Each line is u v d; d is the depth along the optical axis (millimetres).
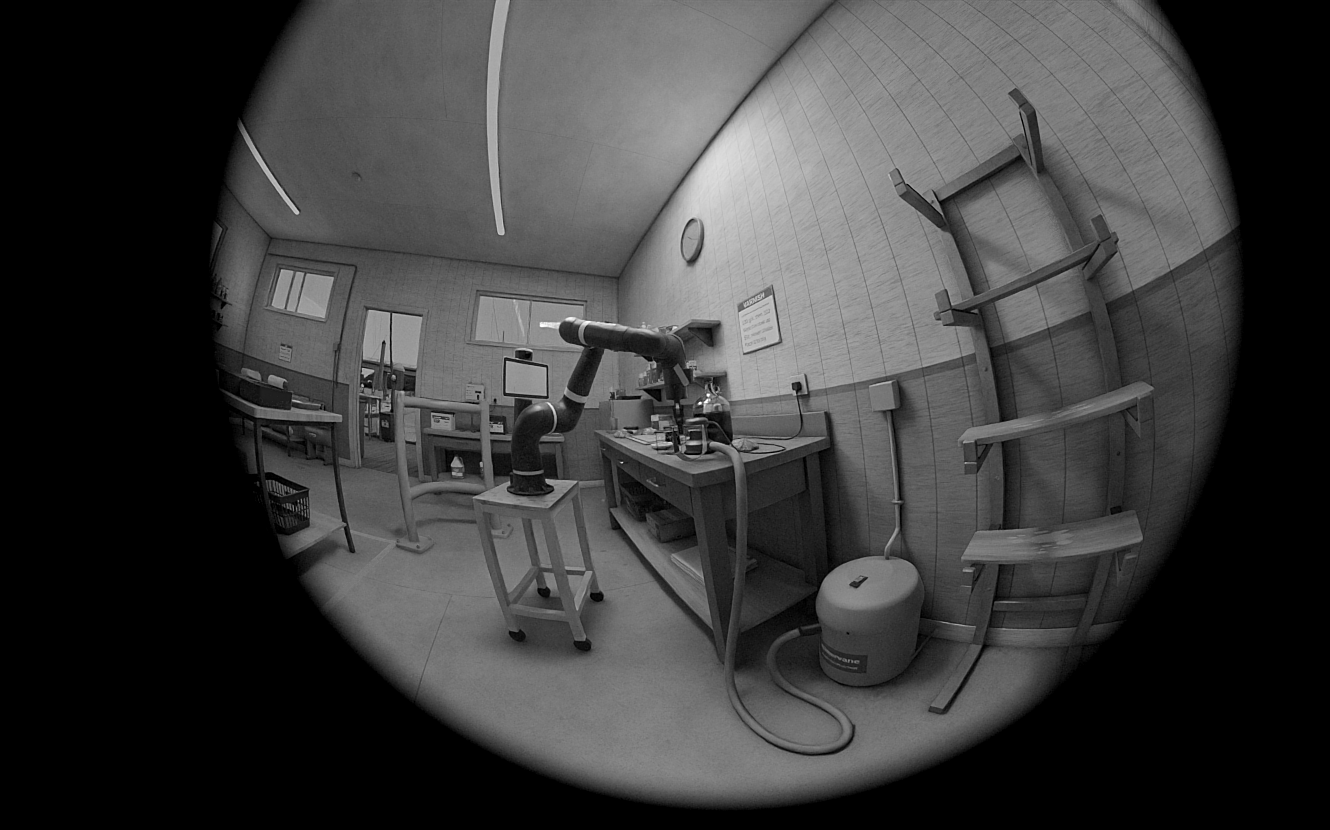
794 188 1357
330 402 1315
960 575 467
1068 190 418
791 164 1385
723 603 618
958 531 541
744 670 481
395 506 1073
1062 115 389
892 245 921
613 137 1981
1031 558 233
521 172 2067
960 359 686
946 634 377
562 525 1794
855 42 1028
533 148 1875
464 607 495
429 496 1568
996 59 524
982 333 612
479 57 1047
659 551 1232
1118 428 235
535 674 304
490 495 737
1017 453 478
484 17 834
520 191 2272
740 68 1580
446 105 1228
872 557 677
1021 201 545
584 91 1549
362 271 2054
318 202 1124
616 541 1632
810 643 582
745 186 1709
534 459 929
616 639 622
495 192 2114
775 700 322
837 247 1125
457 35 844
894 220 916
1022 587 285
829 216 1169
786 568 977
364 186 1392
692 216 2287
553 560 665
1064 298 440
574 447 3151
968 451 395
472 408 1659
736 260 1715
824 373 1116
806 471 977
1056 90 382
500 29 918
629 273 3765
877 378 918
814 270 1219
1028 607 220
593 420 3416
